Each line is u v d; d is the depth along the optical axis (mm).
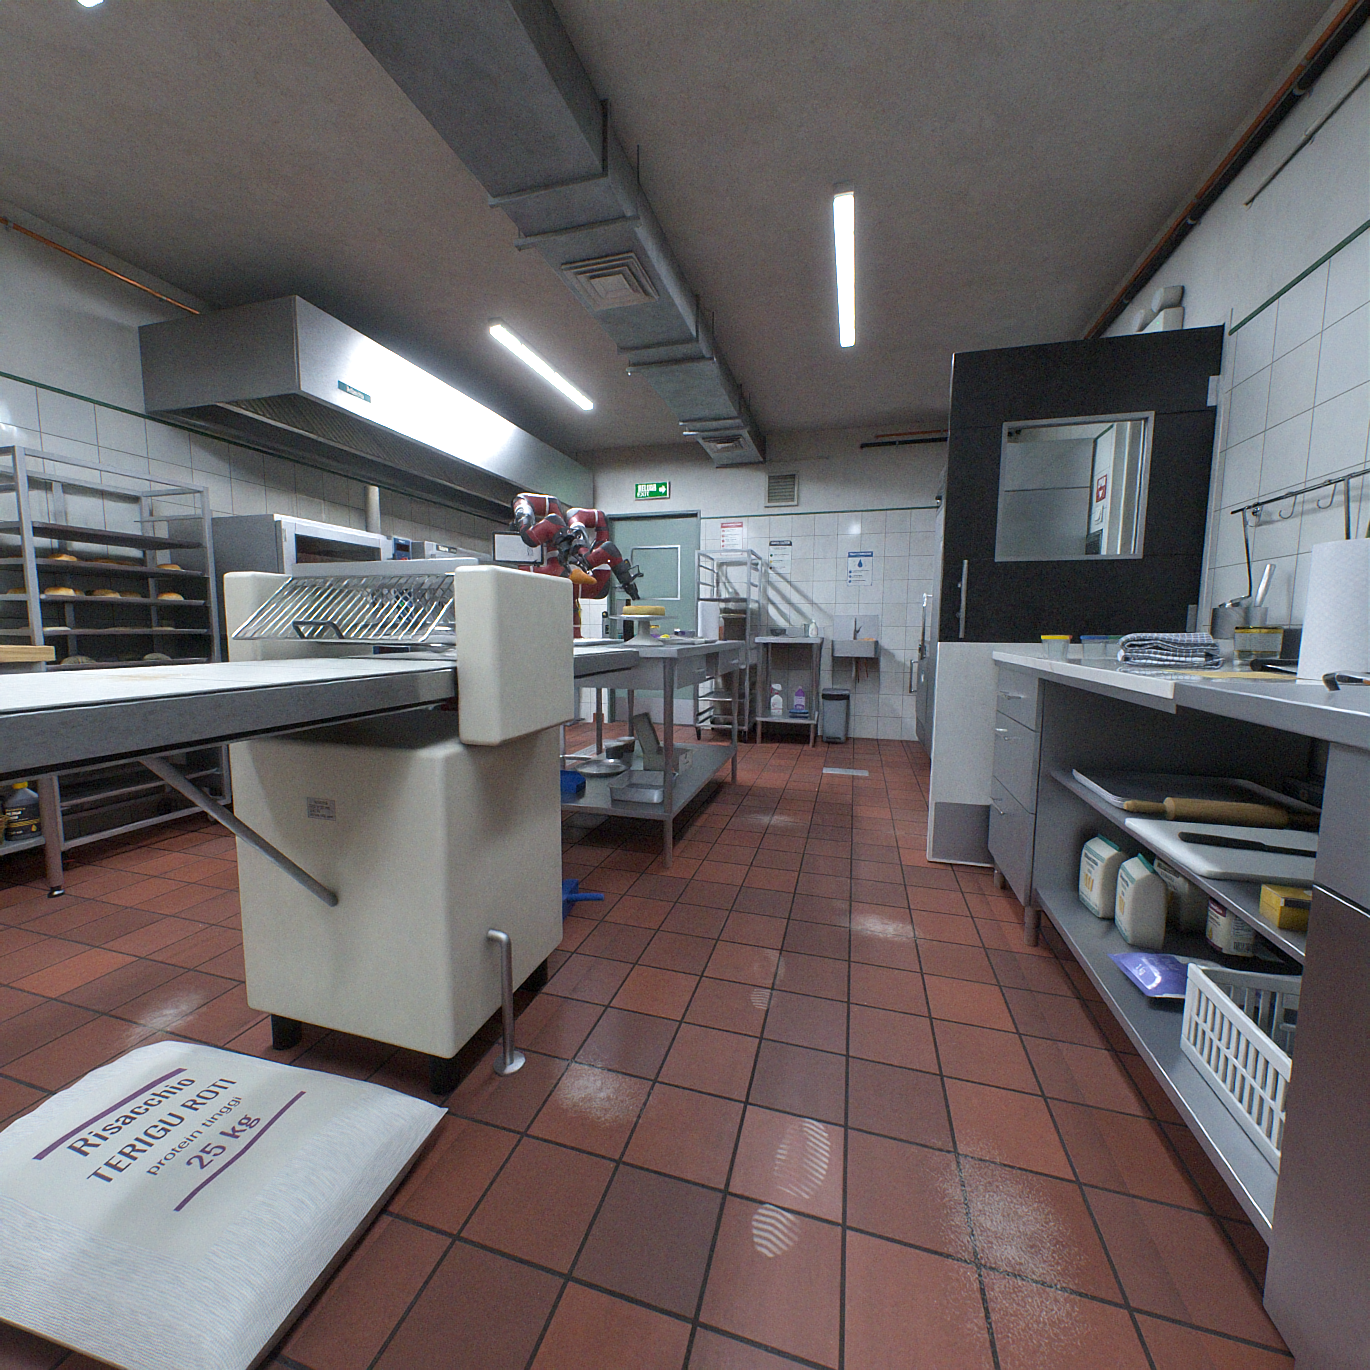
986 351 2220
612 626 5882
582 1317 830
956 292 2983
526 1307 842
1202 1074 1022
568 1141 1114
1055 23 1656
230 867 2355
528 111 1678
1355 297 1487
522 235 2571
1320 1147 654
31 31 1698
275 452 3518
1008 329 3348
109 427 2739
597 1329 816
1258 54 1741
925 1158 1083
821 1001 1536
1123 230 2512
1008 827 1978
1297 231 1697
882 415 4715
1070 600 2225
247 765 1260
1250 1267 901
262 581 1321
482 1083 1253
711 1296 857
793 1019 1465
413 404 3236
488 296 3049
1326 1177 645
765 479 5229
